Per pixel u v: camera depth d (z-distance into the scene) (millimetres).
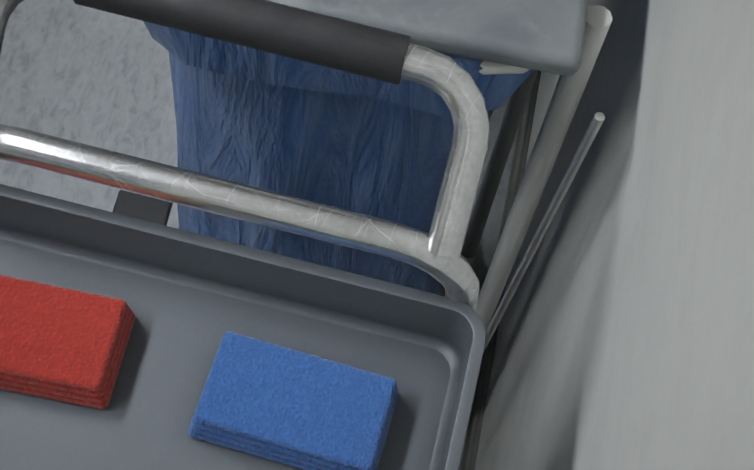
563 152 1384
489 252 1814
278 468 797
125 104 1868
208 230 1276
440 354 848
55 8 1939
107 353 791
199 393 816
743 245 585
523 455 1168
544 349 1185
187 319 840
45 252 853
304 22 752
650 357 728
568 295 1107
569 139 1355
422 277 1285
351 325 851
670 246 740
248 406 784
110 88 1879
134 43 1924
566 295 1120
